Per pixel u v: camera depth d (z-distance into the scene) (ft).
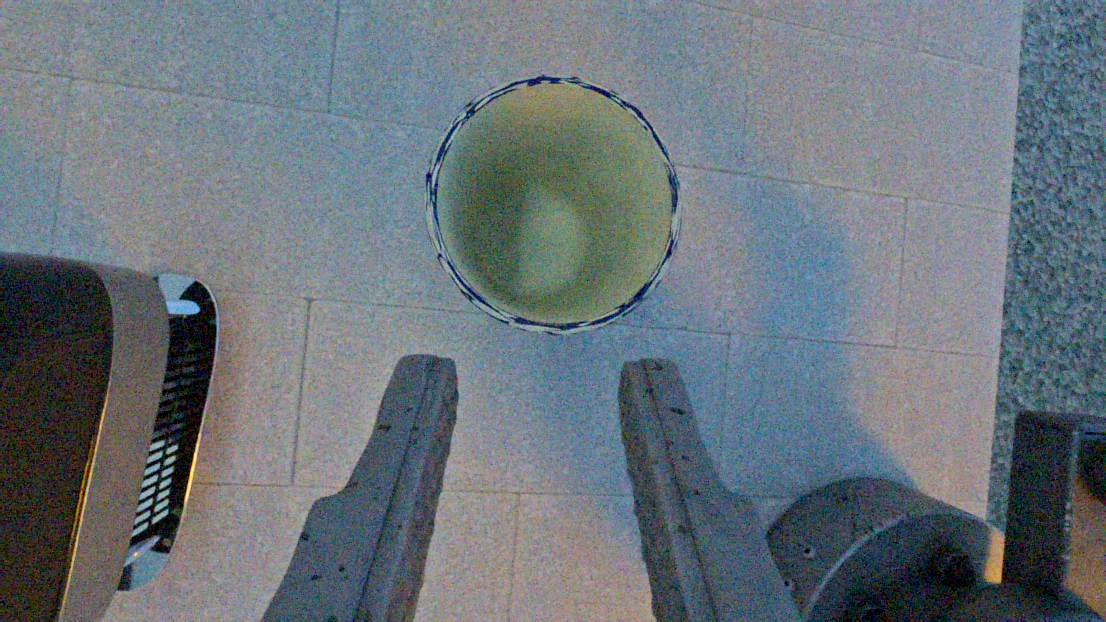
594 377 0.790
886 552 0.710
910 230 0.895
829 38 0.865
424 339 0.744
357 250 0.727
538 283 0.750
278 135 0.708
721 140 0.829
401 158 0.738
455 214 0.533
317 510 0.213
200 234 0.690
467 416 0.755
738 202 0.834
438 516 0.747
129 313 0.513
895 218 0.889
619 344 0.797
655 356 0.808
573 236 0.755
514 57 0.768
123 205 0.673
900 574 0.714
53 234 0.658
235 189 0.698
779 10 0.848
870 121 0.880
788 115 0.851
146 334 0.539
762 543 0.214
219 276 0.694
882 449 0.884
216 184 0.693
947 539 0.721
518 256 0.747
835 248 0.867
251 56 0.701
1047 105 4.479
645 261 0.500
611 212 0.622
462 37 0.753
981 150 0.923
